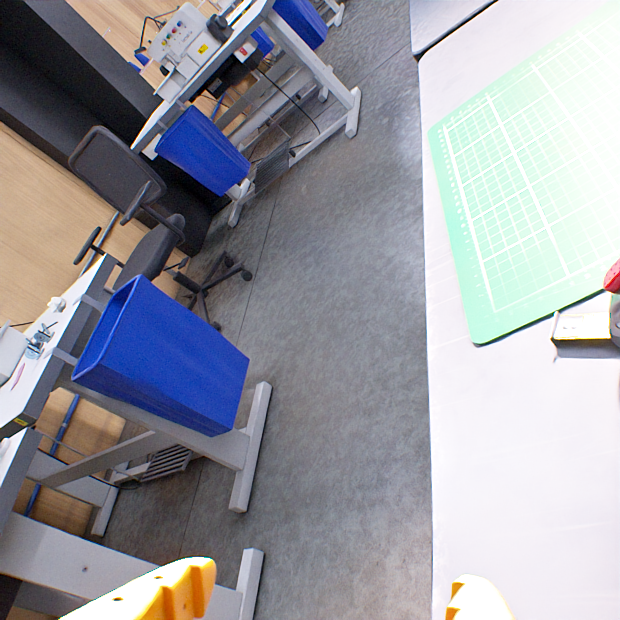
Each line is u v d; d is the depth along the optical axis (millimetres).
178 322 1371
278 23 2470
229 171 2692
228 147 2642
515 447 271
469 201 413
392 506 1207
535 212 353
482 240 376
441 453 303
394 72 2727
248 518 1560
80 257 2539
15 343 1576
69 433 2480
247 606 1309
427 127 539
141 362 1237
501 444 278
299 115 3558
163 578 90
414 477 1207
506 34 528
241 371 1498
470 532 262
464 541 262
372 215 2042
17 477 965
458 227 405
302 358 1833
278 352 1978
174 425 1511
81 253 2550
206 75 2425
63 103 3095
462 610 78
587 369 265
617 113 344
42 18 2727
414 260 1676
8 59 2894
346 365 1626
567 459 247
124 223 2157
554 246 324
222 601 1272
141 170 2413
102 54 3040
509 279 337
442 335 355
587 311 284
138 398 1290
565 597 211
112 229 3141
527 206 362
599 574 206
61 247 2837
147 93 3269
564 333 278
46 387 1196
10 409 1253
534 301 312
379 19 3497
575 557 217
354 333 1690
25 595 1758
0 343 1540
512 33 519
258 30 4182
